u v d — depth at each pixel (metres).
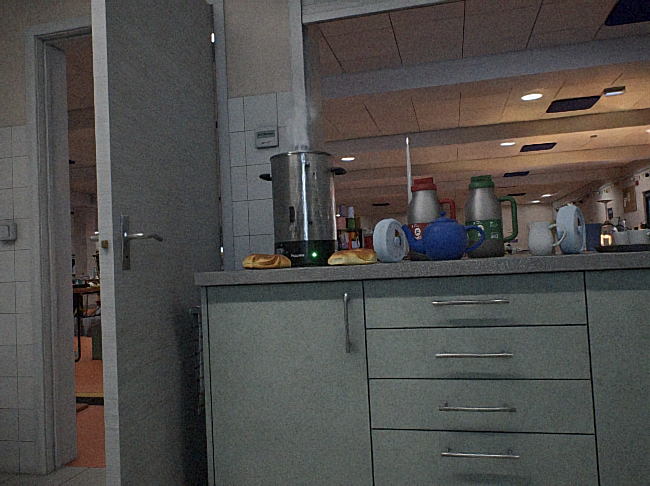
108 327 1.377
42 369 2.478
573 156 10.771
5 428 2.518
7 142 2.566
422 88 5.462
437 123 7.984
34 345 2.487
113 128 1.420
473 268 1.438
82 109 6.366
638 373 1.372
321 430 1.563
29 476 2.448
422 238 1.615
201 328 1.772
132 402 1.441
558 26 4.701
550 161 10.870
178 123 1.884
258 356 1.616
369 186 14.692
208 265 2.119
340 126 7.865
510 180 13.964
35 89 2.538
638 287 1.378
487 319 1.463
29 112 2.535
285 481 1.584
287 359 1.594
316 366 1.572
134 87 1.557
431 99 6.725
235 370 1.632
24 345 2.507
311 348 1.578
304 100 2.126
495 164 11.121
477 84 5.422
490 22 4.548
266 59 2.275
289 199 1.793
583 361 1.403
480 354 1.424
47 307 2.522
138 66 1.591
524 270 1.407
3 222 2.557
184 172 1.916
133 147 1.529
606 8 4.392
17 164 2.549
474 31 4.717
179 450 1.736
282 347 1.599
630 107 7.612
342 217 7.226
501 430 1.446
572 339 1.411
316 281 1.601
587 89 6.633
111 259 1.383
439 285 1.496
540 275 1.435
